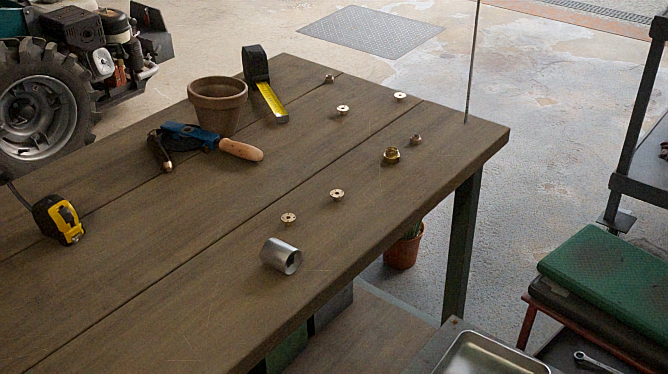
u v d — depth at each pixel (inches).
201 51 142.56
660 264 56.75
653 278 55.35
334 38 147.09
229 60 138.47
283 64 61.82
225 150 48.58
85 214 43.27
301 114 53.82
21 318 35.65
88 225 42.24
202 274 38.27
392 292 81.19
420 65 134.87
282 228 41.65
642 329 51.34
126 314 35.76
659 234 89.45
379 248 40.91
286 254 37.32
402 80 129.35
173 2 168.32
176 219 42.60
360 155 48.55
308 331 63.70
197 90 50.48
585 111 117.88
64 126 101.50
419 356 47.00
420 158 48.08
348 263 38.84
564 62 134.90
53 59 94.32
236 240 40.76
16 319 35.59
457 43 143.80
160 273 38.40
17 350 33.81
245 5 165.62
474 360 46.43
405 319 64.77
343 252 39.66
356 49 141.91
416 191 44.70
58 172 47.36
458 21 154.36
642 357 50.93
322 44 144.58
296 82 58.66
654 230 90.17
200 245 40.42
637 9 159.12
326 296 37.76
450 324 49.45
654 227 90.70
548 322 76.71
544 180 100.41
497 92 124.49
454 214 55.46
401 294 80.88
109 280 37.99
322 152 48.98
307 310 36.61
